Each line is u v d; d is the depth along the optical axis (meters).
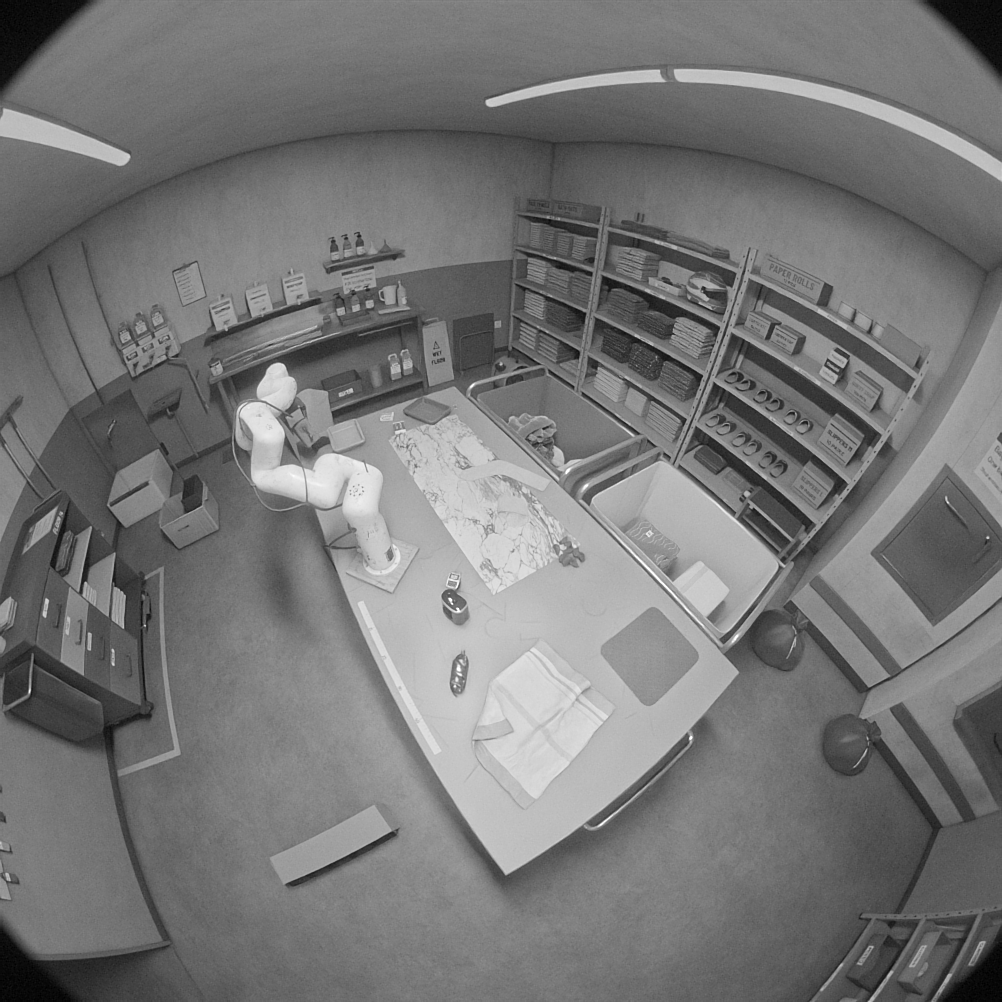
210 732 1.299
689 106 0.867
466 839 1.170
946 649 0.936
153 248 1.399
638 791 0.751
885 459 1.558
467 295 3.376
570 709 0.854
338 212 2.147
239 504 2.365
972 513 0.752
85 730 0.723
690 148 1.641
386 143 1.901
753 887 0.873
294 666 1.640
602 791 0.712
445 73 0.820
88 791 0.639
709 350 2.365
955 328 0.819
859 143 0.442
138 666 1.283
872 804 0.975
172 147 0.688
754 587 1.364
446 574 1.123
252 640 1.697
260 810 1.102
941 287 0.791
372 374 2.950
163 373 2.055
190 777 1.100
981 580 0.722
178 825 0.894
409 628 0.995
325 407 2.500
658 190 2.077
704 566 1.478
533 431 1.980
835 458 1.662
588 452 2.050
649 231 2.075
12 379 0.772
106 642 1.080
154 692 1.345
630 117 1.279
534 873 1.068
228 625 1.731
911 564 1.116
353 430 1.593
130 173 0.670
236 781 1.167
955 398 0.723
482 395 1.910
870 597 1.382
